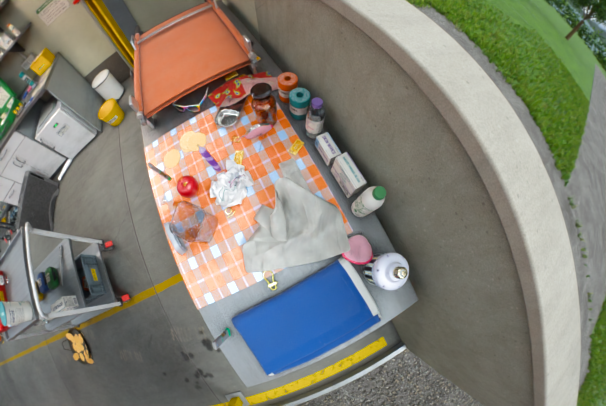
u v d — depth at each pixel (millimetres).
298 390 1173
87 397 964
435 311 648
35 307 440
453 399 1463
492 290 341
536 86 2616
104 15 801
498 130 256
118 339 1191
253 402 1139
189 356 1208
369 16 306
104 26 899
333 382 1169
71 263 845
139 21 1243
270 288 675
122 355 1159
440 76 274
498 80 2515
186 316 1277
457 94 267
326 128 872
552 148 2178
